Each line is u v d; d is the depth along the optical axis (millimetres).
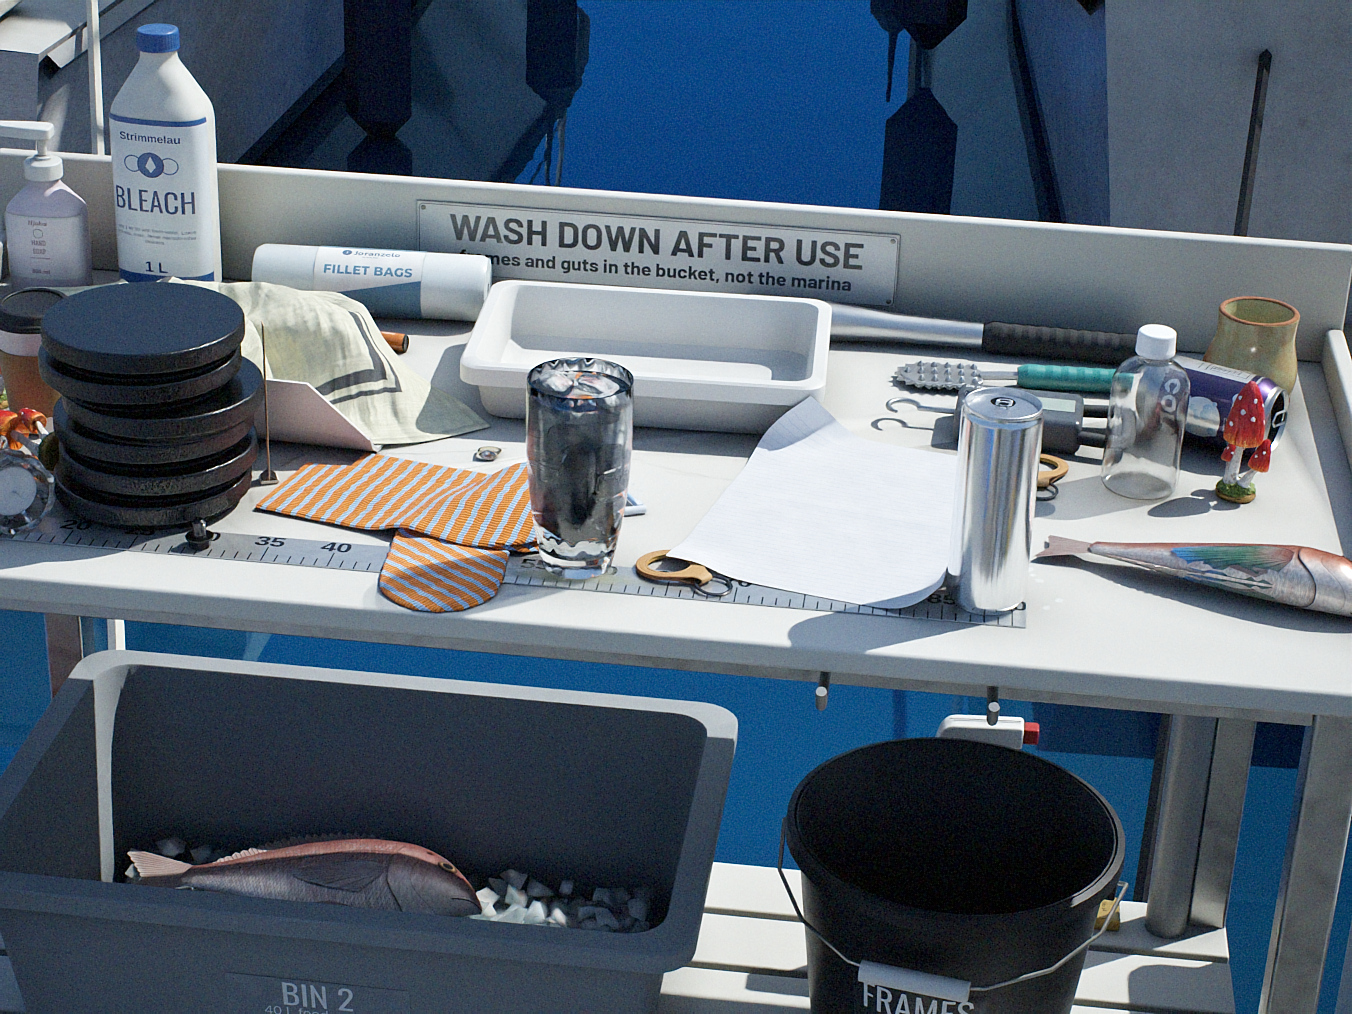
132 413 1866
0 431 1998
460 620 1815
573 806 2449
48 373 1875
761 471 2044
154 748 2481
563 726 2424
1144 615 1849
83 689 2409
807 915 2184
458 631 1819
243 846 2504
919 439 2114
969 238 2281
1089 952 2458
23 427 2019
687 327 2248
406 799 2467
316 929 2090
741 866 2570
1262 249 2252
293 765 2470
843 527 1959
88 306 1917
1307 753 1846
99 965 2177
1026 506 1802
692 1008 2358
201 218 2282
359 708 2443
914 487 2027
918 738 2302
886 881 2336
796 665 1798
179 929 2142
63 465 1923
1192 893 2488
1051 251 2277
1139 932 2490
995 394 1815
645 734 2417
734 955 2434
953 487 2029
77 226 2298
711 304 2240
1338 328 2275
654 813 2442
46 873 2298
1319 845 1869
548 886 2480
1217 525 1987
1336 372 2194
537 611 1824
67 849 2348
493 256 2340
